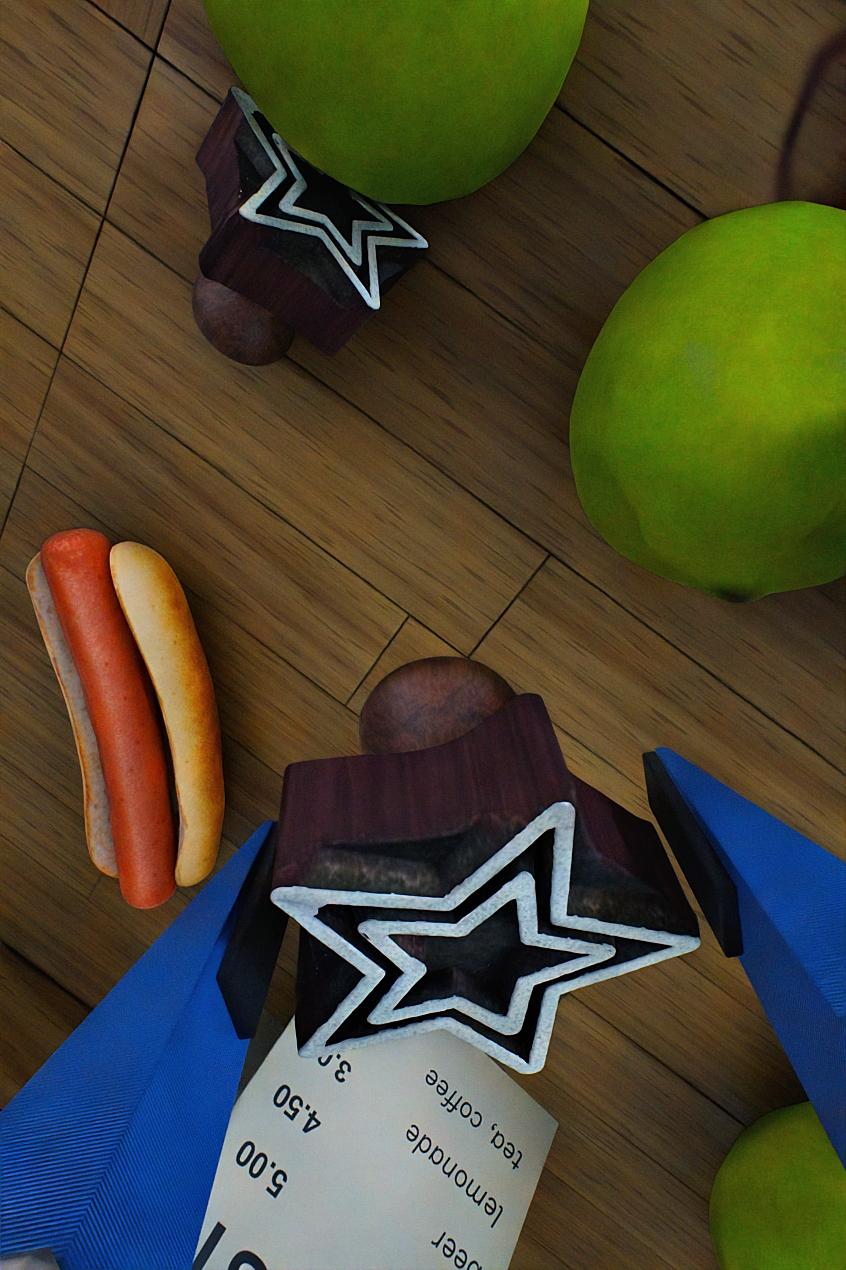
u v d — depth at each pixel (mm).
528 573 211
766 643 200
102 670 225
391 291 193
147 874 249
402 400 203
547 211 176
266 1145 238
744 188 164
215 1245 220
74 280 217
